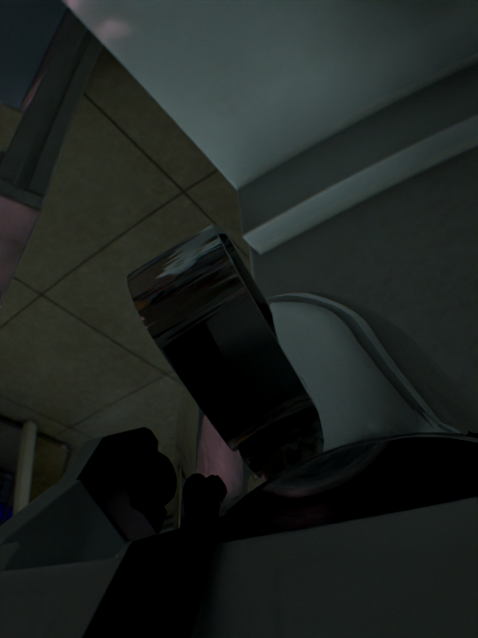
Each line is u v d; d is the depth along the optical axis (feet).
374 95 1.031
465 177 0.934
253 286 0.470
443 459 0.579
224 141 1.079
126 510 0.323
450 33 0.916
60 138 1.213
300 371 0.360
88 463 0.323
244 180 1.178
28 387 6.222
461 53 0.958
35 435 6.874
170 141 3.805
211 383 0.275
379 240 0.976
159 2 0.787
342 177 1.014
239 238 4.828
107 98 3.371
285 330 0.437
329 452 0.269
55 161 1.162
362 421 0.286
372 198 1.033
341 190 1.028
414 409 0.300
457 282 0.852
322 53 0.931
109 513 0.326
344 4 0.845
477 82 0.941
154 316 0.256
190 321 0.258
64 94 1.314
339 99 1.030
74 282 4.902
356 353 0.378
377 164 0.984
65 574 0.190
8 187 1.022
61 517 0.299
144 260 4.847
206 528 0.184
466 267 0.855
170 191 4.224
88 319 5.399
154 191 4.191
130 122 3.586
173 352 0.263
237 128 1.056
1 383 6.043
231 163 1.133
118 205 4.237
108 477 0.307
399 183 1.012
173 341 0.261
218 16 0.832
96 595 0.172
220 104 0.998
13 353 5.616
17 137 1.106
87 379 6.311
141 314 0.256
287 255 1.089
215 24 0.845
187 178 4.142
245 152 1.113
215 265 0.254
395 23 0.889
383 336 0.431
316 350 0.387
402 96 1.032
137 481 0.325
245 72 0.944
